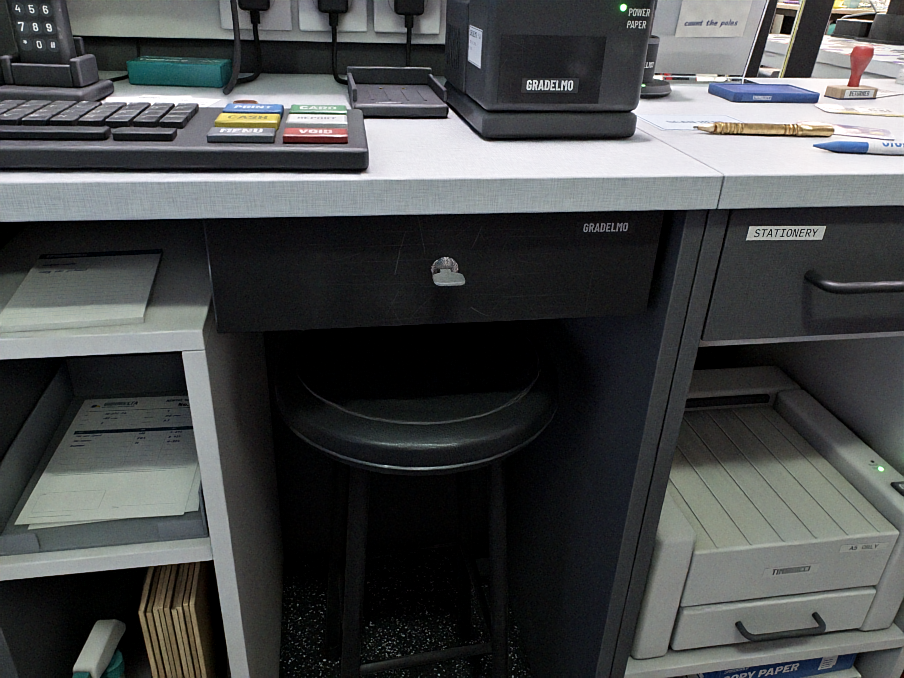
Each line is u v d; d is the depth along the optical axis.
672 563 0.786
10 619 0.670
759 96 0.849
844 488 0.895
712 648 0.881
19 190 0.470
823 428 0.963
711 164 0.577
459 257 0.570
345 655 0.838
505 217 0.561
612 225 0.579
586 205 0.542
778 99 0.854
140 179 0.481
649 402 0.657
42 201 0.476
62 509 0.678
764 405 1.061
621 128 0.637
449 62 0.735
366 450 0.663
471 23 0.633
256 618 0.826
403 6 0.868
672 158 0.590
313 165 0.507
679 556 0.782
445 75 0.760
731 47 0.992
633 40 0.603
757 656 0.873
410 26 0.884
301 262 0.550
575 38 0.593
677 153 0.607
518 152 0.589
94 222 0.759
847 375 0.989
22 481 0.701
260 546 0.904
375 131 0.640
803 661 0.941
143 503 0.689
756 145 0.646
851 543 0.824
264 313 0.564
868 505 0.868
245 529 0.762
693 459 0.936
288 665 1.103
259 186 0.495
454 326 0.847
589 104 0.621
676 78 1.016
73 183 0.474
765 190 0.562
